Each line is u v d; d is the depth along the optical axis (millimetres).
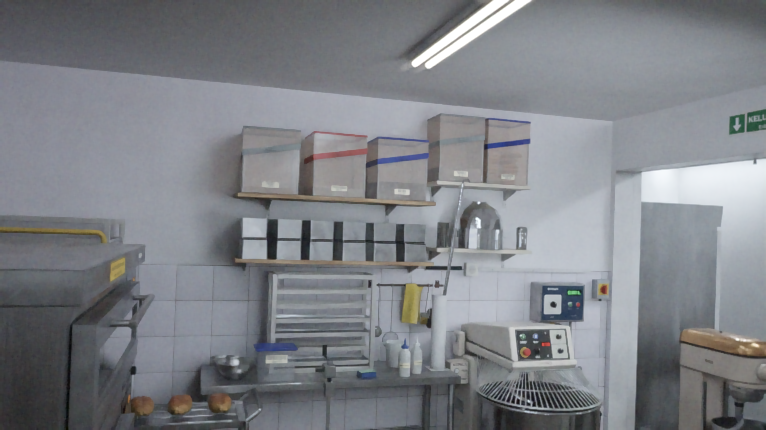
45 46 2894
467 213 3705
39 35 2721
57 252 1690
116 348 1881
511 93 3533
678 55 2682
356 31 2508
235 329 3531
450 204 3929
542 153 4126
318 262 3371
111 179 3345
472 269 3923
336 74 3234
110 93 3345
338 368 3437
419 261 3553
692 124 3587
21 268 1150
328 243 3400
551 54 2734
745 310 5247
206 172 3491
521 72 3061
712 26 2300
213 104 3503
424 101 3841
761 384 3580
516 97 3634
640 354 4321
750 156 3274
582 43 2561
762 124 3129
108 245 2222
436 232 3901
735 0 2043
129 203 3372
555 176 4155
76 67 3281
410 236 3541
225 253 3520
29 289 1137
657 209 4367
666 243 4389
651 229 4351
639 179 4290
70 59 3118
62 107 3276
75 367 1210
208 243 3493
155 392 3404
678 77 3050
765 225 5092
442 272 3908
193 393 3463
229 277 3522
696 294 4465
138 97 3387
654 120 3892
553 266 4148
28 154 3228
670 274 4398
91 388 1218
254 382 3146
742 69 2866
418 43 2641
